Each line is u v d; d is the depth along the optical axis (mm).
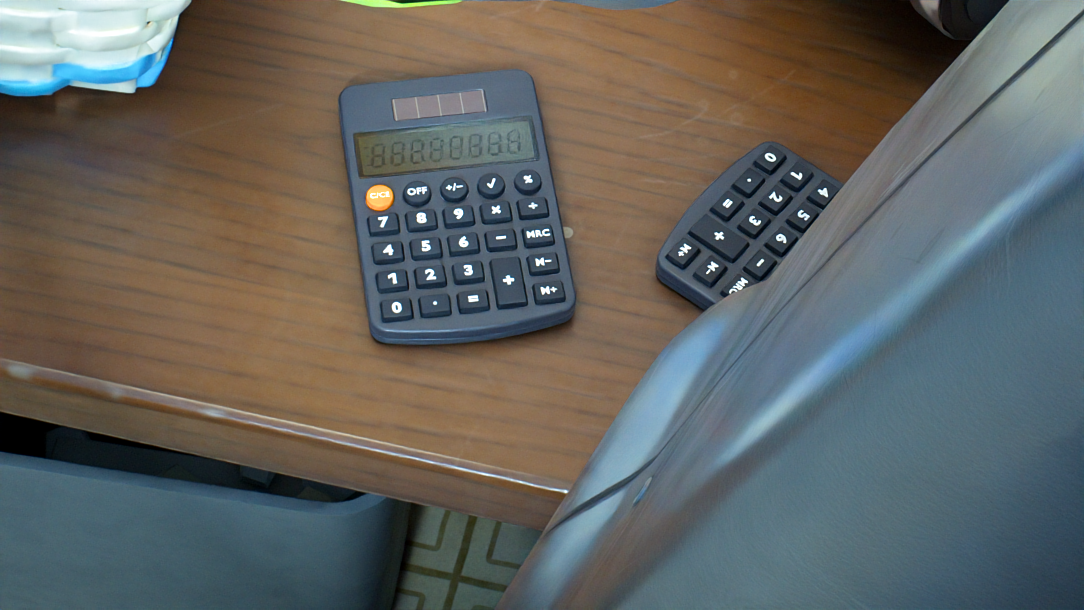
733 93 955
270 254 899
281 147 924
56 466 1337
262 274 894
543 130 928
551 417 872
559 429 869
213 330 880
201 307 884
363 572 1409
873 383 223
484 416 870
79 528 1390
